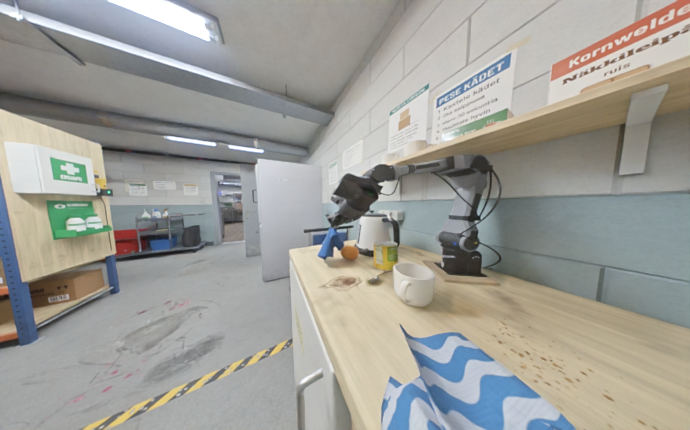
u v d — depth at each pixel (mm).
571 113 230
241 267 1938
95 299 1298
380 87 807
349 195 311
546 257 345
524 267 376
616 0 264
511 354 189
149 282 1579
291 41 830
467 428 120
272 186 1525
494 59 407
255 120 1605
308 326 332
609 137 275
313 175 1725
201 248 2807
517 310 268
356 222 1099
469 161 350
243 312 1127
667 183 237
